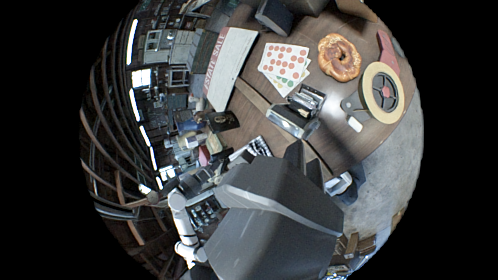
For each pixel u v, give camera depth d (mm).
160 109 3350
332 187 595
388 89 56
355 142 164
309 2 73
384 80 59
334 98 183
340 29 99
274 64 259
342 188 476
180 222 240
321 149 232
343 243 464
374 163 460
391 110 62
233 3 729
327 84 185
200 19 1686
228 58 360
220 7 1214
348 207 641
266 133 350
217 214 2674
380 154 411
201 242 2578
